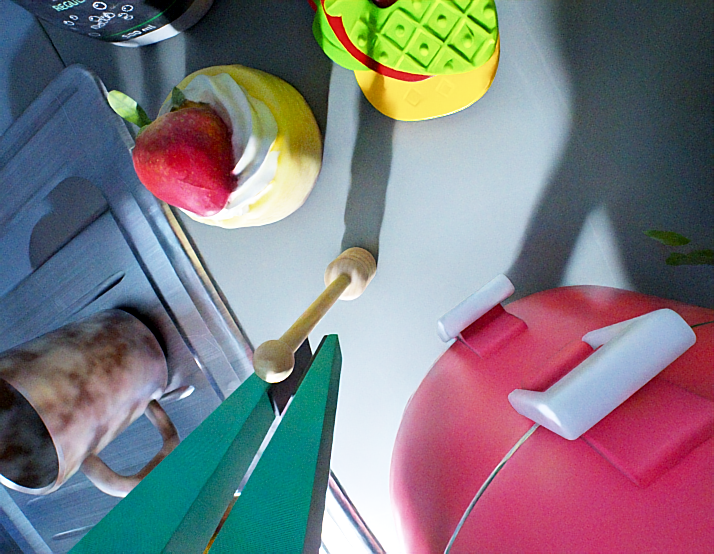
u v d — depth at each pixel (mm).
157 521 87
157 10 173
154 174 157
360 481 258
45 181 253
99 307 278
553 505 71
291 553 77
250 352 249
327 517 271
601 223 183
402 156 197
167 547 82
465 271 205
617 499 62
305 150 182
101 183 242
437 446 125
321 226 217
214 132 159
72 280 278
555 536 66
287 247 225
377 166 201
